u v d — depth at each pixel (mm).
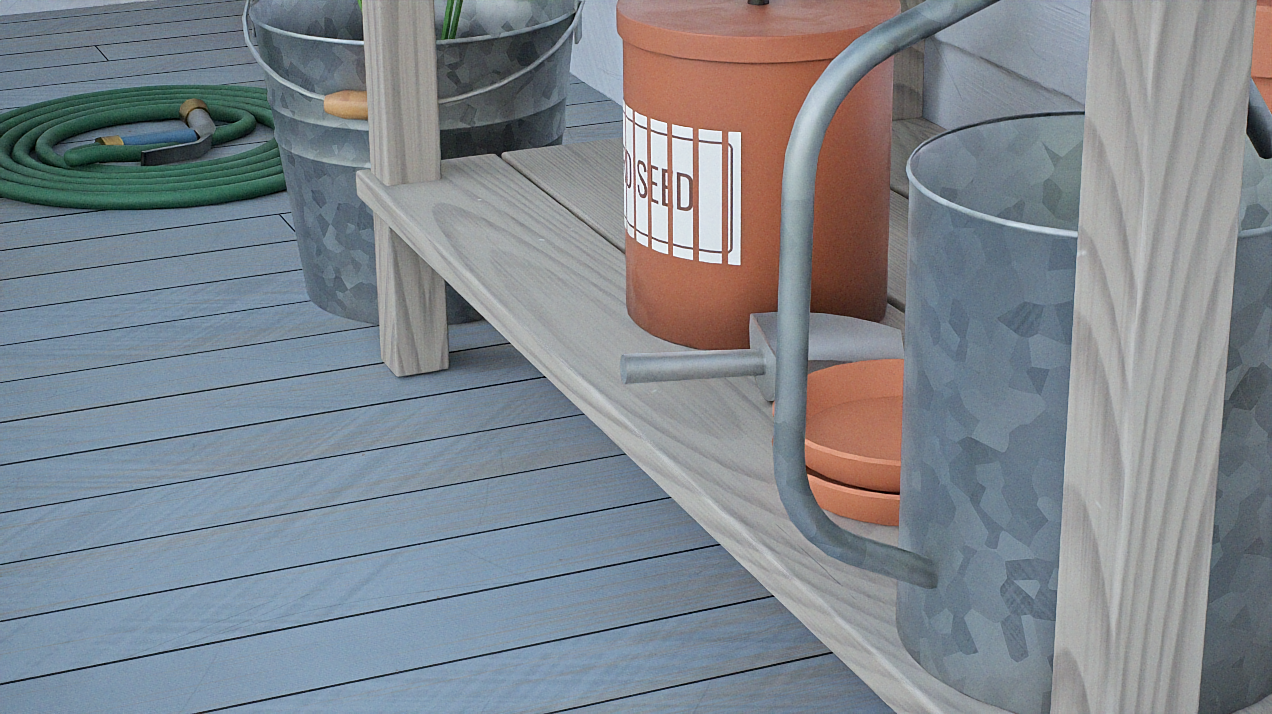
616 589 1557
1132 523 939
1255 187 1138
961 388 1052
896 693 1122
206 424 1820
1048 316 1011
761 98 1439
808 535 1059
